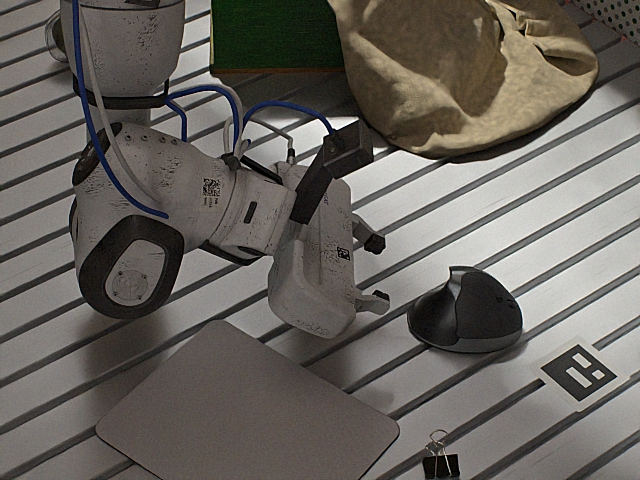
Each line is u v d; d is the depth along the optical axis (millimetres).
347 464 1268
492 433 1301
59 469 1263
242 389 1332
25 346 1373
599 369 1362
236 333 1386
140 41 1153
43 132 1621
